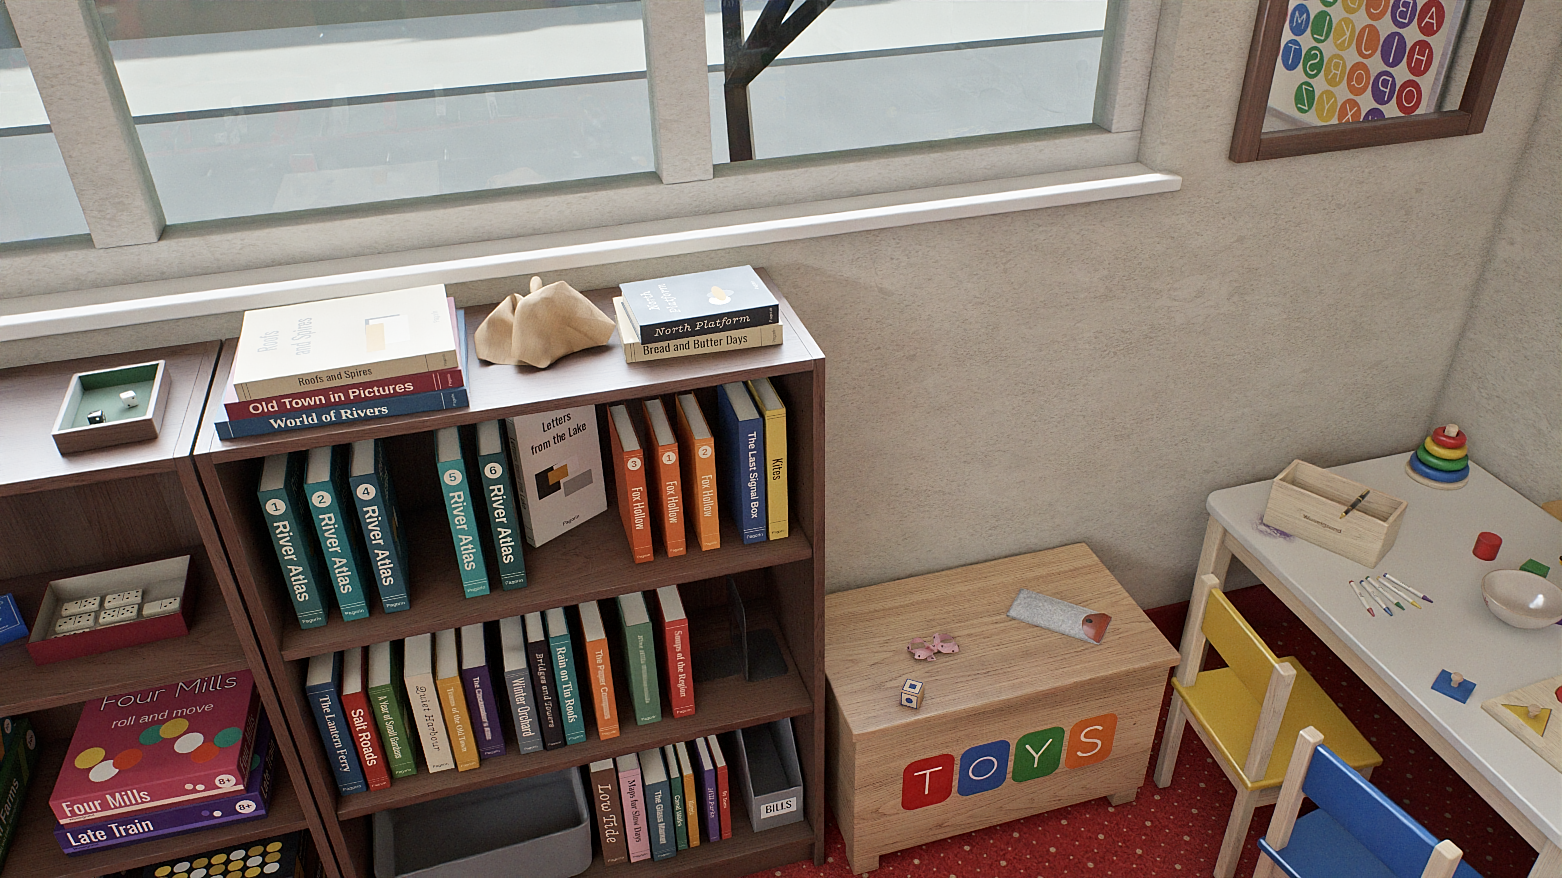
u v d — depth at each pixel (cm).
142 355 157.5
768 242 175.0
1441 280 225.6
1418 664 184.1
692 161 174.2
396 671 176.0
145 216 156.0
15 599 164.7
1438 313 230.1
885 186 186.2
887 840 206.0
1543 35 201.6
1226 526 218.9
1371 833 161.7
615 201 174.4
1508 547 209.5
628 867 202.0
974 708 192.0
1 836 165.3
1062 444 219.3
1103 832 217.3
